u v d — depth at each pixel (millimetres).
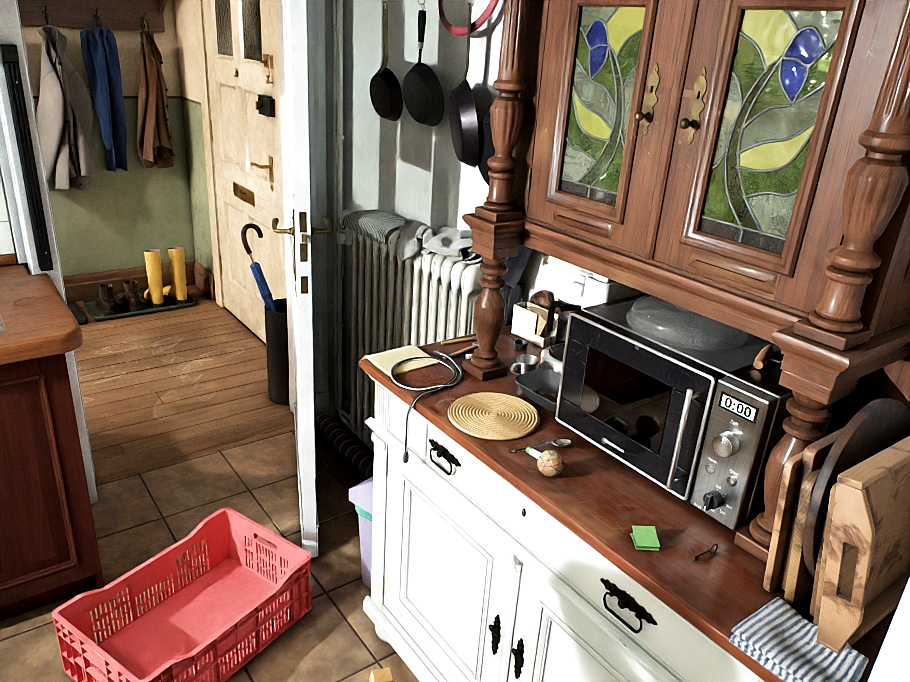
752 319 1231
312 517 2401
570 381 1521
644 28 1294
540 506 1355
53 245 2291
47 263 2273
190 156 4542
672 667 1194
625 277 1442
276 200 3531
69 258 4412
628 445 1420
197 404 3413
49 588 2133
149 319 4317
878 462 997
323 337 3157
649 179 1354
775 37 1394
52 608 2207
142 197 4537
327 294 3090
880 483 1043
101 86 4079
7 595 2064
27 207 2210
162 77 4241
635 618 1243
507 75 1512
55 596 2223
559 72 1474
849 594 1056
